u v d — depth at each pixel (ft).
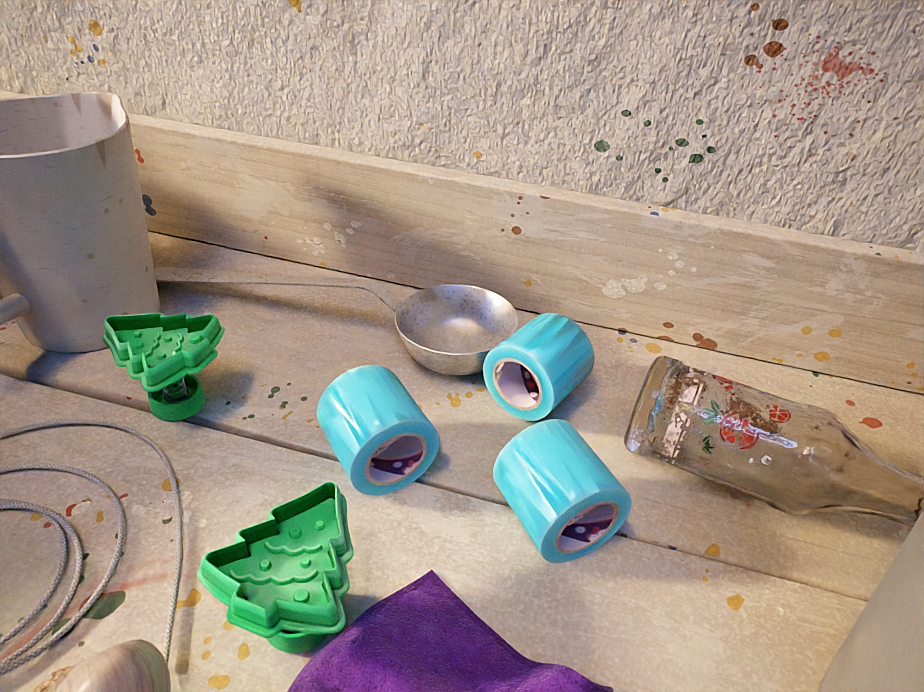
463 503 1.151
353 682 0.824
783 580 1.069
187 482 1.145
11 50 1.751
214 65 1.613
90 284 1.313
